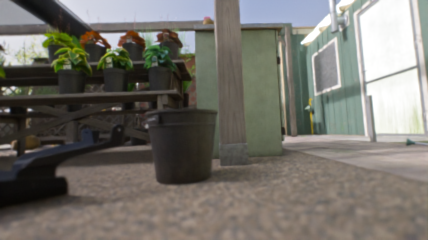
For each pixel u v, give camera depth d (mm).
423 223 345
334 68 4024
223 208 452
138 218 418
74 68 1366
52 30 4179
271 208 440
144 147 2877
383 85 2915
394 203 438
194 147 685
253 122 1320
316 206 440
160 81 1311
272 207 445
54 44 1583
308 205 448
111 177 852
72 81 1302
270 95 1337
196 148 689
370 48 3128
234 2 1085
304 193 532
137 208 476
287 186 603
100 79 1915
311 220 374
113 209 476
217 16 1076
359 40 3328
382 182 602
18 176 501
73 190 666
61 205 521
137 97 1329
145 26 4251
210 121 733
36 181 529
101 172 984
